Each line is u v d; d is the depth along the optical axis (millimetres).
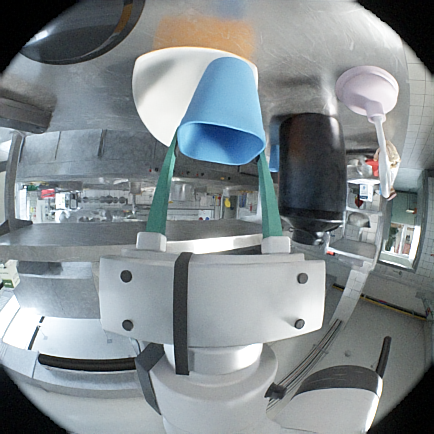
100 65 109
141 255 81
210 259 83
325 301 2415
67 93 134
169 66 131
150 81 154
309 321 59
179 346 50
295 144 299
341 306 1633
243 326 58
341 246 1301
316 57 99
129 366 751
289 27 62
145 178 1413
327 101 194
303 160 289
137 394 643
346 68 90
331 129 245
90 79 131
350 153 378
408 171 1324
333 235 2993
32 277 722
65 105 167
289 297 62
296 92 201
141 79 132
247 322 58
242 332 57
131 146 1299
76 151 1009
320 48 78
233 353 52
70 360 498
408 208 2416
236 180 2024
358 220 1059
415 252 1172
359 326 1426
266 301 61
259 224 715
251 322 58
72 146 969
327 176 264
